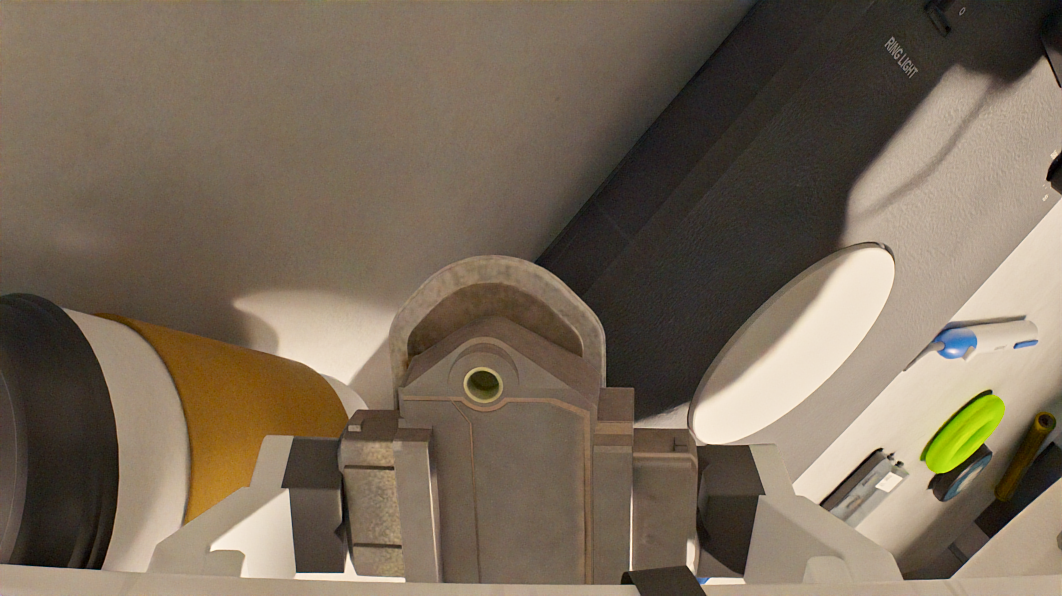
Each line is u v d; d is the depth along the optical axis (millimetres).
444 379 177
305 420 248
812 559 166
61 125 205
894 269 414
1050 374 887
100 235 229
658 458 177
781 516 178
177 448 209
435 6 241
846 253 374
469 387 178
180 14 204
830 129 311
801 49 283
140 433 201
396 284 300
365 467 180
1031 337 695
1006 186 428
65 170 212
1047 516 311
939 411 738
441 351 182
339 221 270
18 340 192
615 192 305
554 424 178
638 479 178
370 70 242
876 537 900
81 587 141
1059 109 407
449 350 180
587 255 306
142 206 230
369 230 279
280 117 237
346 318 297
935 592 149
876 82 309
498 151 287
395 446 176
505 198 302
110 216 227
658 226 298
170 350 221
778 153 303
